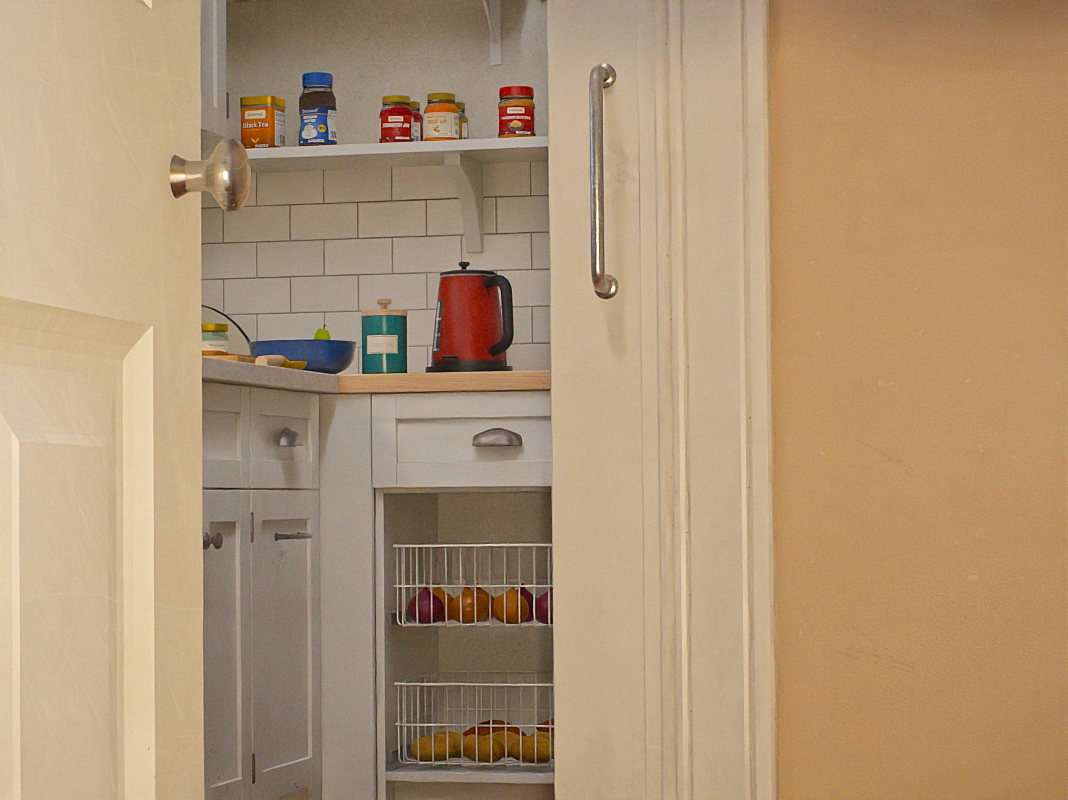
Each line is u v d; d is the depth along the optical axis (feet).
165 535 3.908
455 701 18.704
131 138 3.781
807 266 7.987
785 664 7.963
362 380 17.482
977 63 7.886
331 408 17.571
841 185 7.971
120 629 3.789
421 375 17.387
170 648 3.923
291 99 19.227
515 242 18.766
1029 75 7.849
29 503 3.383
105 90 3.673
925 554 7.875
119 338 3.762
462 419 17.376
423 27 19.008
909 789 7.863
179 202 4.000
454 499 18.755
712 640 7.966
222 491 15.642
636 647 8.215
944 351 7.882
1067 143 7.816
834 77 7.987
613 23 8.298
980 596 7.832
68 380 3.589
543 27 18.797
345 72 19.136
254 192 19.243
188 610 4.013
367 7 19.113
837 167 7.976
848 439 7.941
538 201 18.736
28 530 3.378
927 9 7.927
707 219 8.012
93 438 3.639
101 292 3.644
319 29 19.194
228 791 15.645
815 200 7.988
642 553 8.220
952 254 7.885
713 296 7.999
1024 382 7.823
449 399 17.375
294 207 19.166
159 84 3.912
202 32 18.072
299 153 18.367
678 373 8.024
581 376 8.285
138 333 3.827
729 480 7.967
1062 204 7.814
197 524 4.066
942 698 7.849
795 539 7.969
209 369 15.230
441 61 18.968
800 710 7.948
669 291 8.054
